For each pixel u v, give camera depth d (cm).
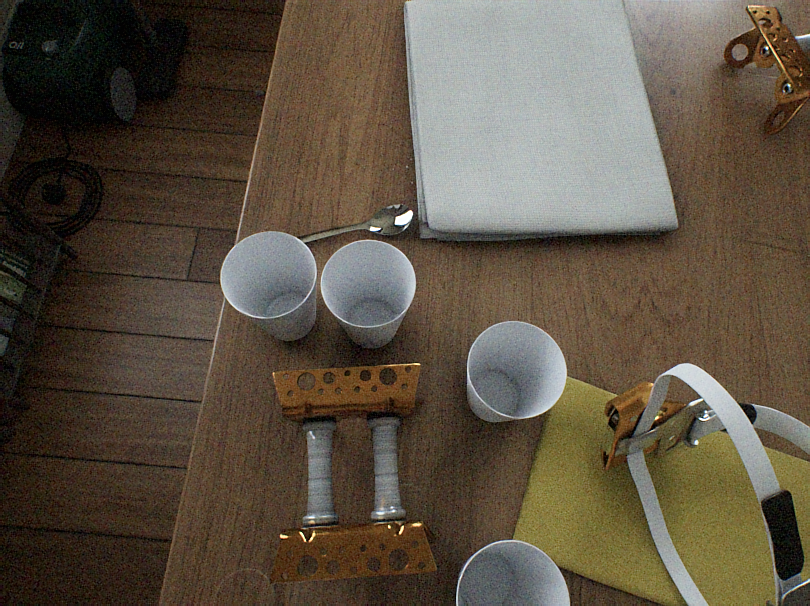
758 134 63.6
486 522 48.5
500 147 60.3
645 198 57.9
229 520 48.0
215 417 50.9
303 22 67.3
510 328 44.7
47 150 148.0
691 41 68.1
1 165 143.9
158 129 151.3
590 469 49.9
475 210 56.1
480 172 58.7
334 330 54.1
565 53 64.8
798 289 57.1
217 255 139.1
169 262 138.1
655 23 68.9
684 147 62.7
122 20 143.0
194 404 126.3
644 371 53.6
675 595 46.5
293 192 59.2
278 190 59.2
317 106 63.1
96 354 129.6
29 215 118.5
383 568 40.0
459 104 62.2
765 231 59.3
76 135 149.9
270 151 60.9
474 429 51.2
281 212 58.4
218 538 47.4
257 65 159.8
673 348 54.5
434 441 50.8
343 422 51.1
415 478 49.6
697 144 62.9
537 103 62.6
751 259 58.1
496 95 62.8
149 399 126.4
